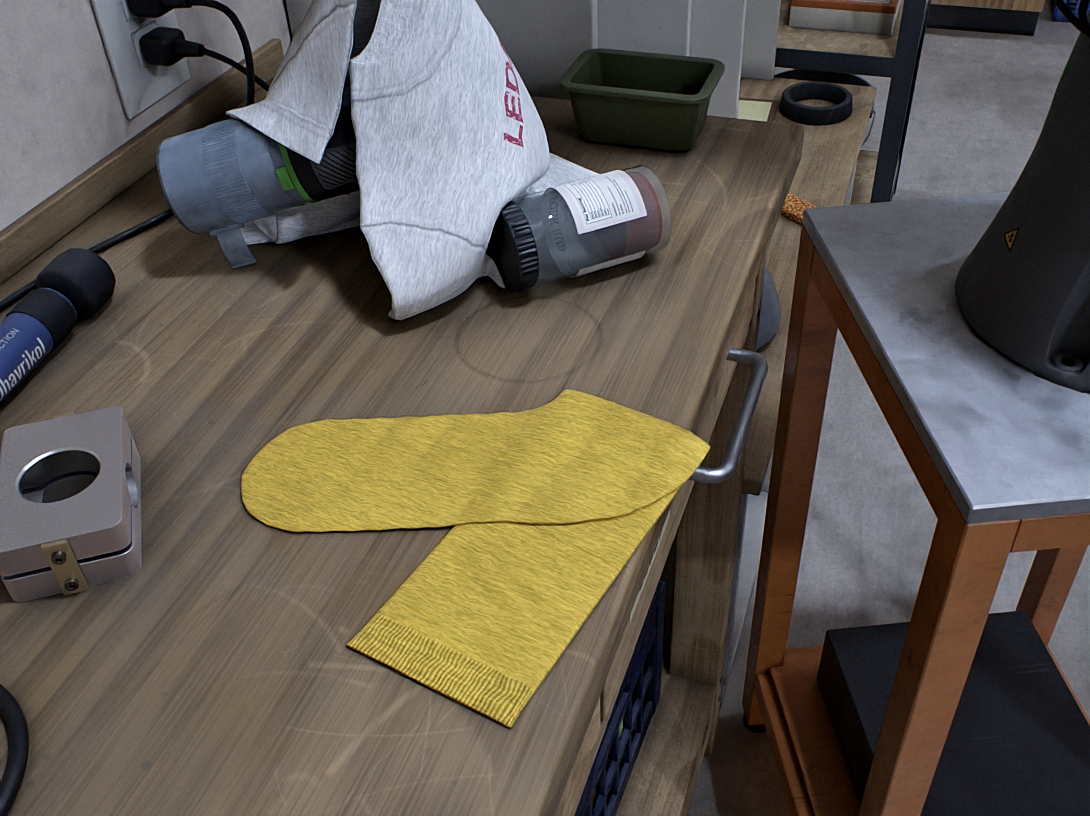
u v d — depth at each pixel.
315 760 0.469
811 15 2.139
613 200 0.722
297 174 0.720
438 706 0.488
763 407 1.339
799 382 1.103
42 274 0.716
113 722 0.488
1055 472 0.730
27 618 0.538
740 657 1.599
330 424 0.639
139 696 0.499
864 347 0.890
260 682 0.502
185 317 0.738
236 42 1.005
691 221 0.809
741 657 1.599
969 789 1.150
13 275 0.790
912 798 0.937
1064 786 1.148
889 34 2.111
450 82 0.690
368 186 0.699
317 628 0.525
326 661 0.510
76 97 0.830
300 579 0.550
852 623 1.639
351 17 0.656
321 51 0.681
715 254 0.772
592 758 0.668
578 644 0.511
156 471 0.618
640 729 1.287
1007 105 2.991
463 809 0.448
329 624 0.527
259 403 0.662
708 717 1.349
